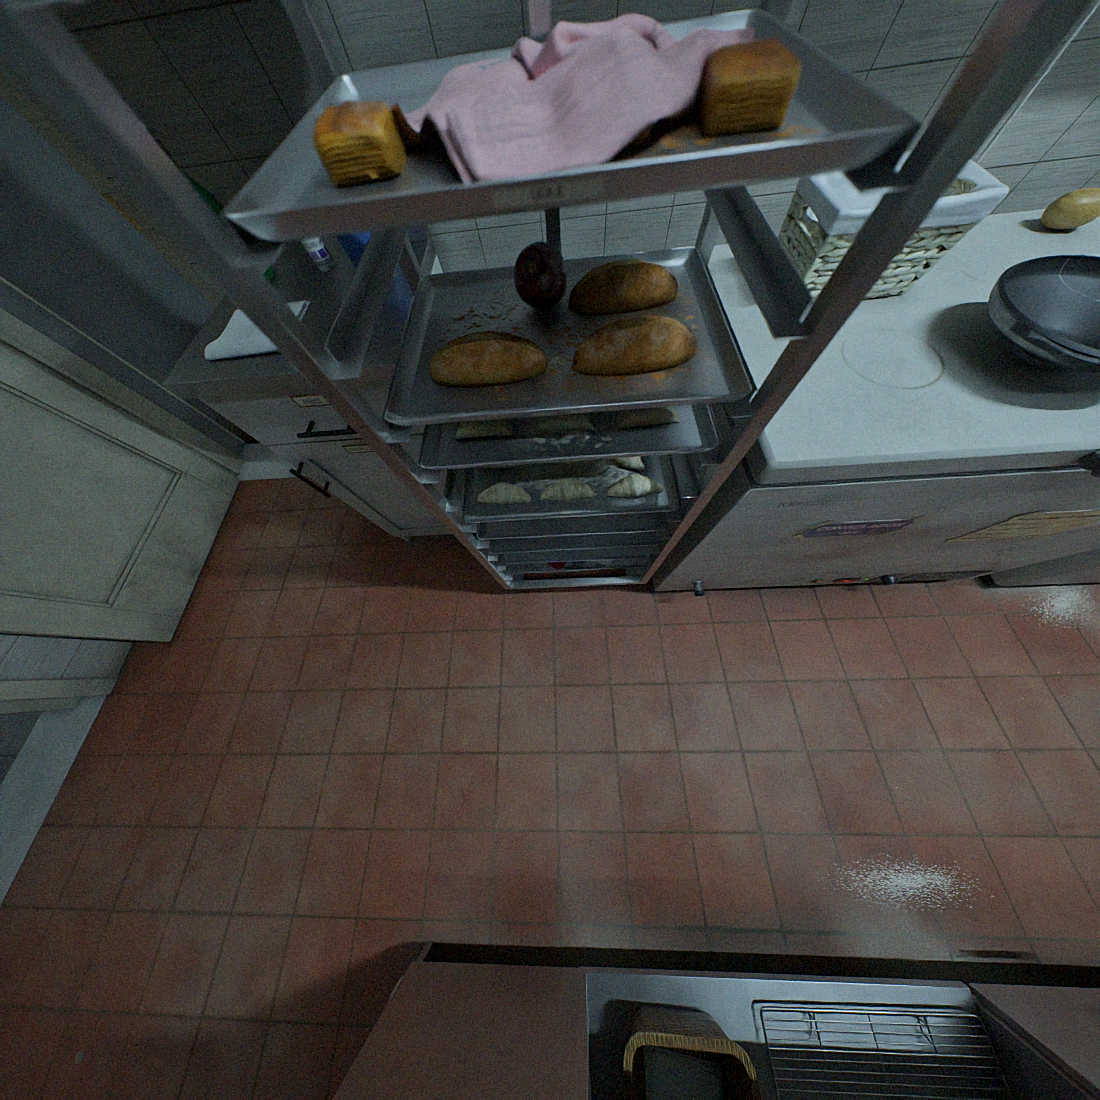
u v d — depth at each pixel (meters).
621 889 0.896
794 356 0.311
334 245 0.738
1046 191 0.694
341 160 0.250
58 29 0.155
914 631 1.103
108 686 1.241
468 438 0.528
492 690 1.137
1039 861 0.851
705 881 0.888
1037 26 0.150
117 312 1.332
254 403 0.657
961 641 1.079
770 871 0.886
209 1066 0.822
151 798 1.085
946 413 0.465
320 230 0.229
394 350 0.571
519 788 1.012
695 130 0.254
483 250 0.770
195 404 1.595
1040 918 0.809
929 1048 0.672
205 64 0.528
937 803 0.915
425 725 1.108
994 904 0.826
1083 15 0.505
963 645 1.073
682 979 0.741
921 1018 0.689
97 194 1.293
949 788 0.927
